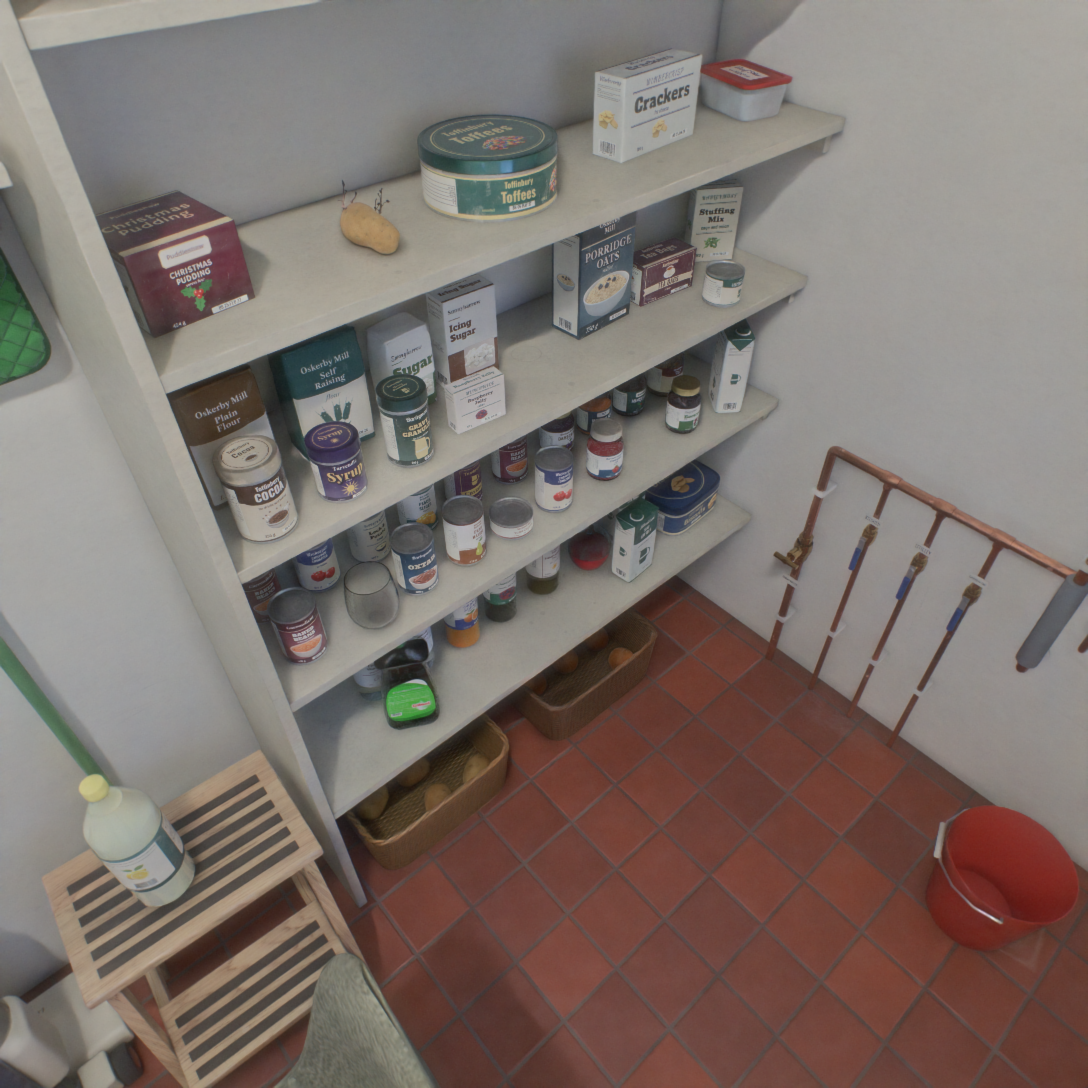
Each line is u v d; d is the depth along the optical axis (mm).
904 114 1361
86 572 1249
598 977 1674
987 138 1284
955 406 1539
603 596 1902
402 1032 826
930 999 1640
